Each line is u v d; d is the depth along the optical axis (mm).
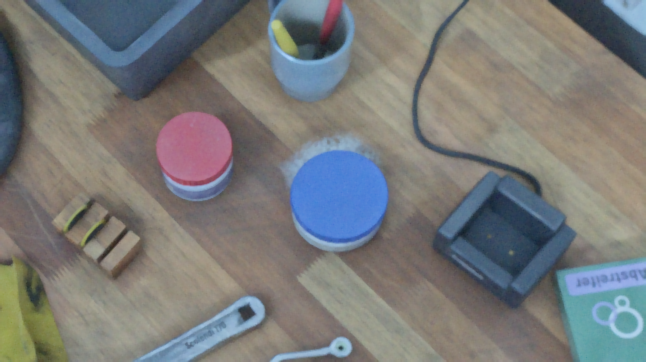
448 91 1112
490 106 1101
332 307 1055
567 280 1016
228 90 1142
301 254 1076
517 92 1103
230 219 1096
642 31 1190
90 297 1088
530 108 1096
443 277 1052
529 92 1101
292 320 1056
